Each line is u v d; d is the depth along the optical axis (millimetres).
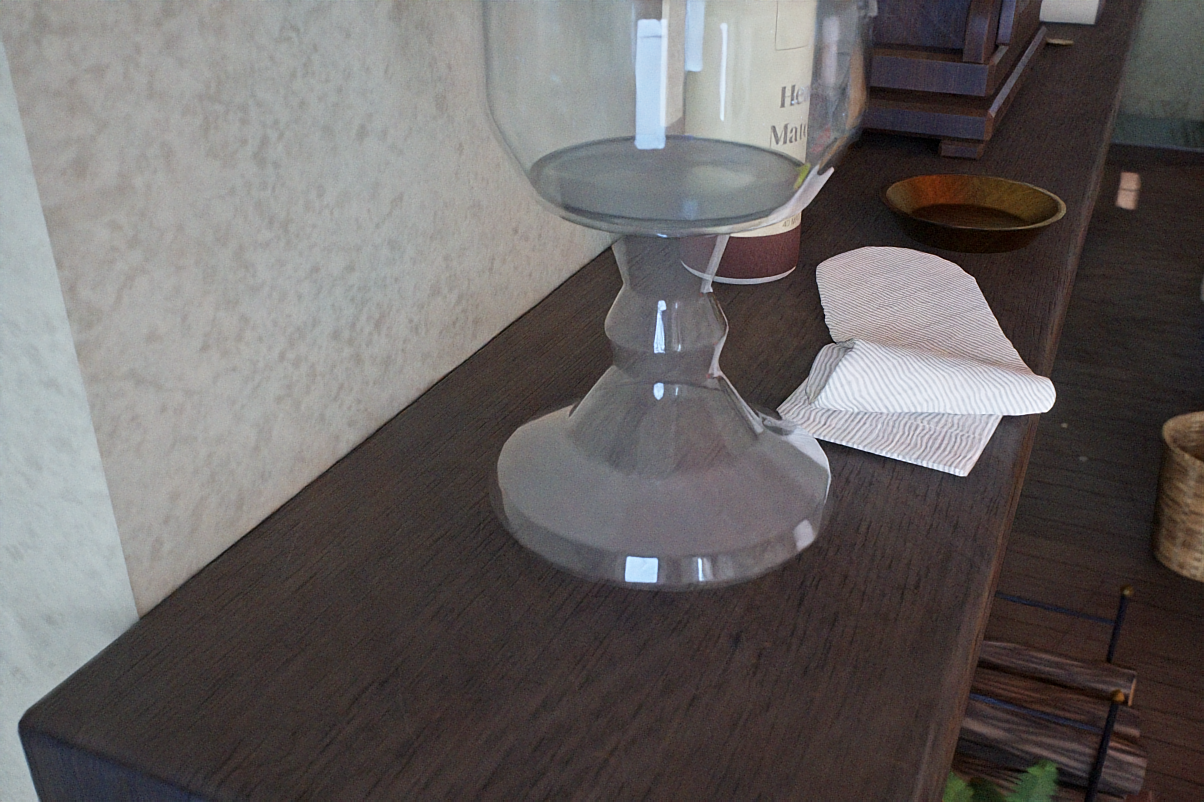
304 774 299
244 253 371
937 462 428
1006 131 840
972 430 449
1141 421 3149
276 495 411
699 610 358
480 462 435
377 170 429
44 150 295
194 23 333
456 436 453
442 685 329
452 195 481
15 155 293
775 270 586
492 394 483
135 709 320
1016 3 766
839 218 675
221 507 385
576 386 490
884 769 301
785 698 324
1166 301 3868
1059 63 1039
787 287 584
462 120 477
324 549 387
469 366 506
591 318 551
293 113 380
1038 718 1795
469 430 457
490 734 312
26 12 283
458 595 365
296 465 418
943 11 786
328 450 435
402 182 446
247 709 320
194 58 336
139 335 337
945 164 769
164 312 344
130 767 304
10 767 435
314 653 341
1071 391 3303
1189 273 4085
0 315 323
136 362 338
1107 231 4463
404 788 295
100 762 308
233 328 373
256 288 380
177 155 337
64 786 320
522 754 305
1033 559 2595
